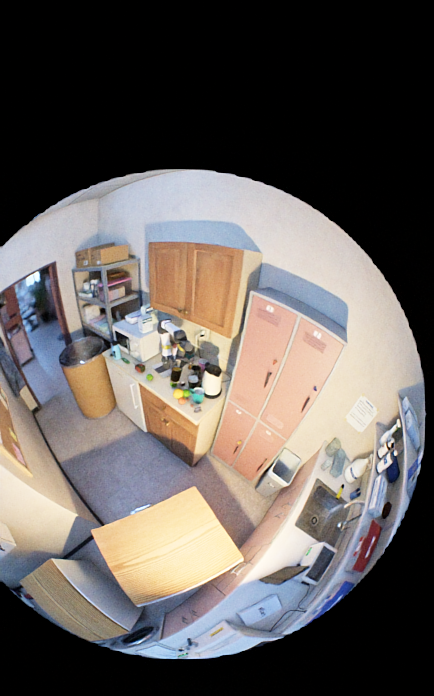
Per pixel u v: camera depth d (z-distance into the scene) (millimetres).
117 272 1790
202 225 934
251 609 583
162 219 1040
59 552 1234
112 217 1221
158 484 2064
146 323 1618
